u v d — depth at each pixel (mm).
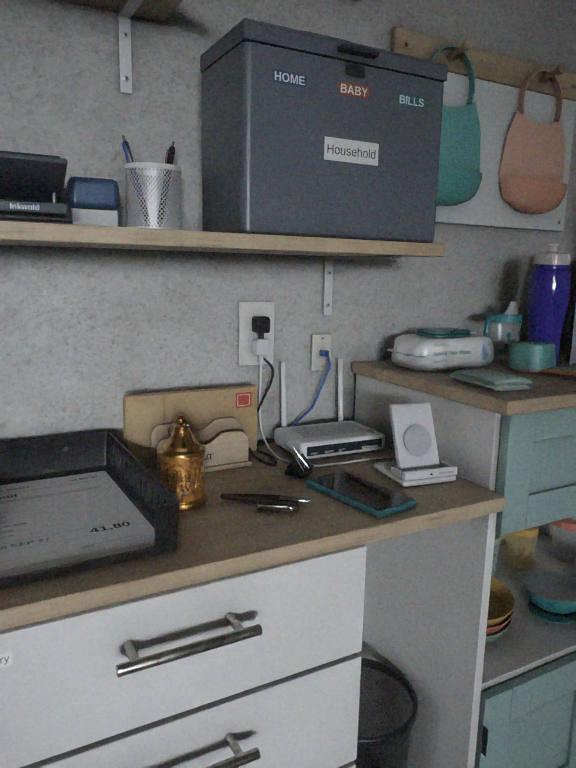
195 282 1031
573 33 1354
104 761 636
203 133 907
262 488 895
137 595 630
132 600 626
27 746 594
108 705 628
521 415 897
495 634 1094
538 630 1150
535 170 1337
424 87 898
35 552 665
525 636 1130
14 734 585
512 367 1124
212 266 1040
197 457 807
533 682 1026
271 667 721
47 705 596
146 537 707
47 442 912
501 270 1371
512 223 1342
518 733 1043
